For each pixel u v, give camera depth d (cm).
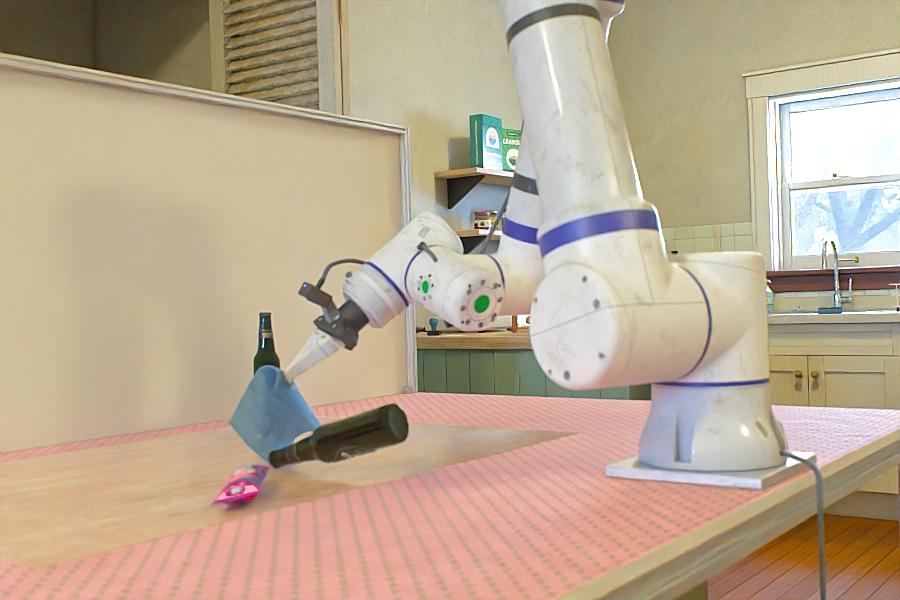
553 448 167.0
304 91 267.7
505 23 139.1
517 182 161.5
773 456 133.9
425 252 161.1
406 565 96.5
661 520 111.9
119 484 145.6
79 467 162.5
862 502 456.1
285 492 135.2
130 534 113.1
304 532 111.7
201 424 217.0
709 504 119.5
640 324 122.7
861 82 499.6
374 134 267.0
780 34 524.2
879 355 444.1
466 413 221.6
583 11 134.4
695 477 131.8
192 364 217.5
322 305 161.9
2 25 317.1
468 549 101.8
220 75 284.5
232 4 284.0
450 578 91.5
